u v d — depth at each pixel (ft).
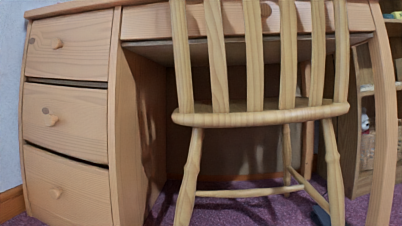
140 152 1.695
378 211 0.712
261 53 1.082
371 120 2.144
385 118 0.911
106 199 1.140
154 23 1.407
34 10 1.619
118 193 1.152
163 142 2.587
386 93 0.942
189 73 1.184
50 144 1.329
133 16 1.455
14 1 1.595
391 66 0.972
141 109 1.837
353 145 1.511
